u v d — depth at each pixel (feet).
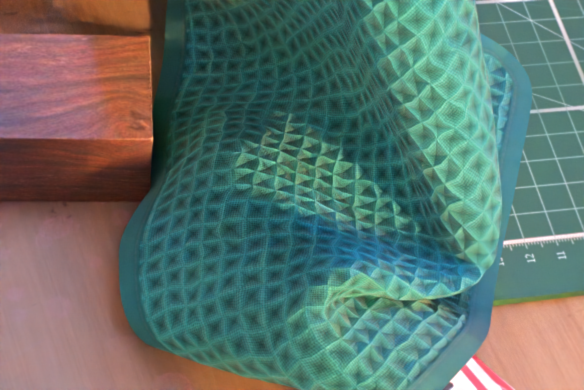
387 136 1.496
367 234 1.442
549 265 1.549
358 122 1.534
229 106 1.579
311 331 1.322
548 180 1.616
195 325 1.384
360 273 1.348
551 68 1.714
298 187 1.460
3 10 1.690
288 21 1.583
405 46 1.321
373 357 1.338
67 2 1.708
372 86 1.466
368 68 1.388
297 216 1.425
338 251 1.379
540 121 1.665
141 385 1.427
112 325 1.462
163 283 1.414
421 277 1.395
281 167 1.474
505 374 1.478
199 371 1.443
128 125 1.482
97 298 1.479
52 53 1.526
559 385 1.478
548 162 1.631
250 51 1.640
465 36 1.330
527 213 1.586
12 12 1.690
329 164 1.510
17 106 1.481
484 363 1.483
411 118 1.362
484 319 1.450
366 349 1.340
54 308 1.466
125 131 1.477
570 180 1.619
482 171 1.381
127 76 1.519
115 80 1.514
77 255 1.506
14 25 1.679
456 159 1.369
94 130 1.473
